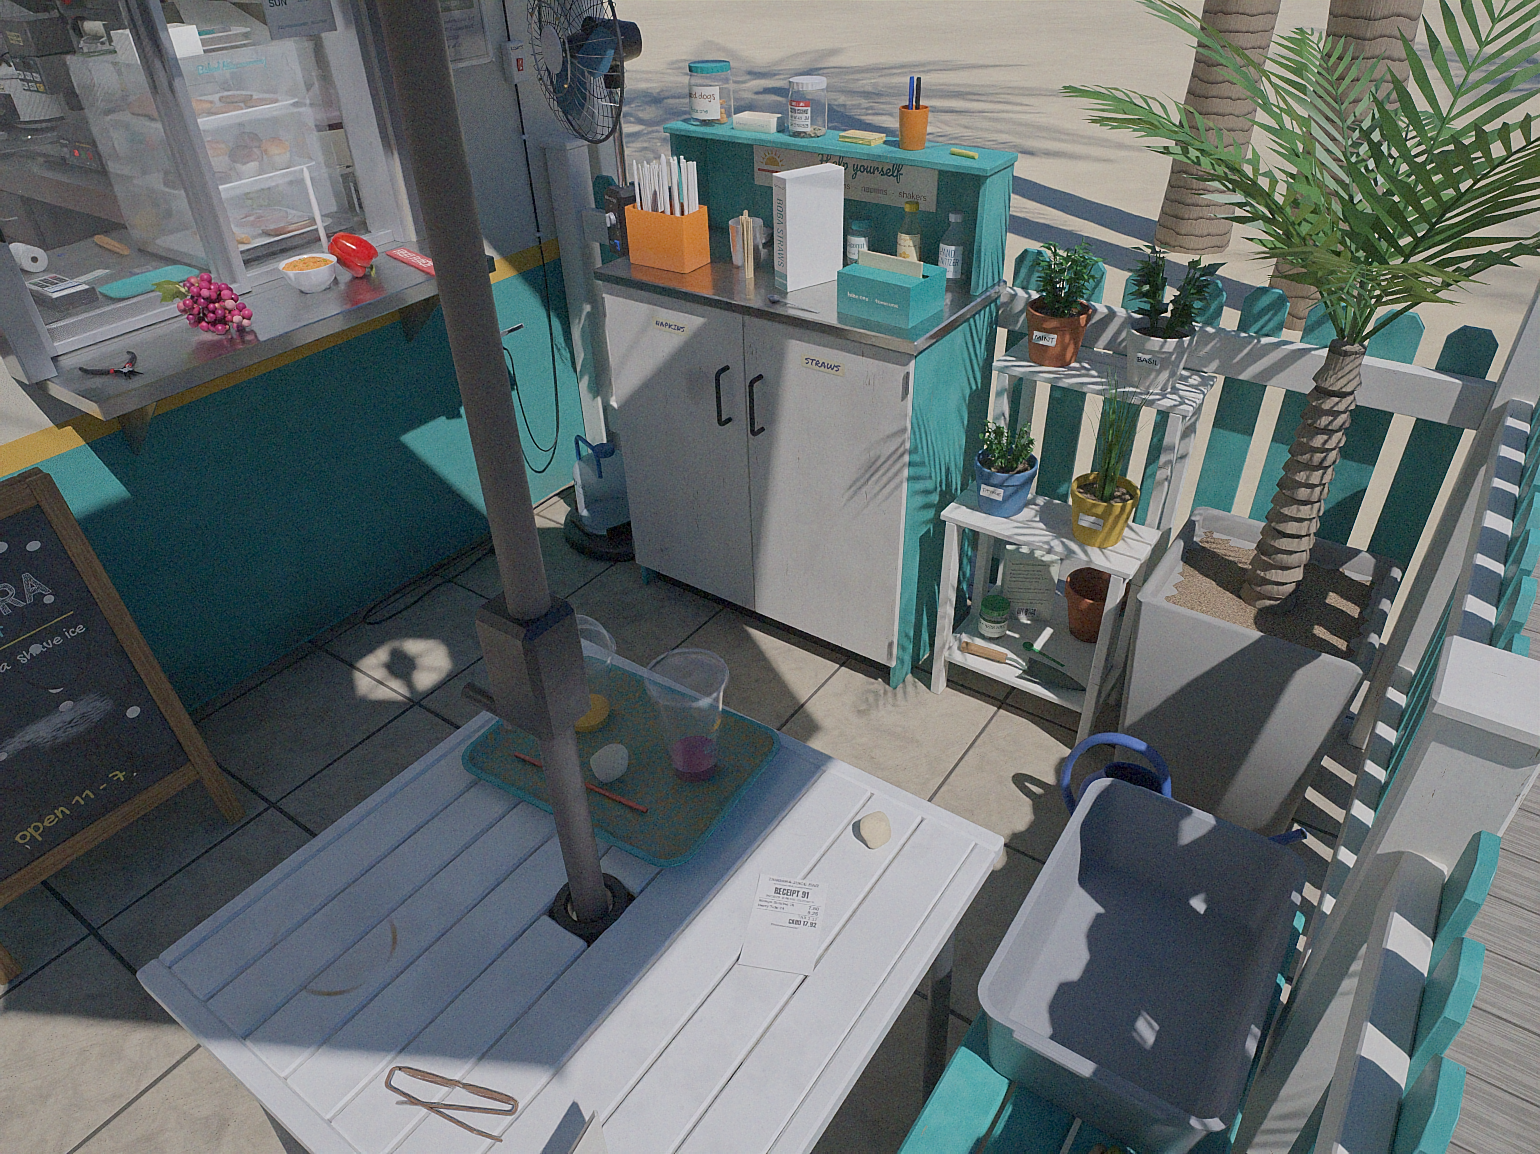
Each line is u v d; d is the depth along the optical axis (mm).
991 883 2049
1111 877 1506
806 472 2317
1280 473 2183
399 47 622
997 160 2045
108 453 2173
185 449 2310
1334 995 1143
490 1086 971
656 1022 1022
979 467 2160
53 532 1869
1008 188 2124
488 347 742
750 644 2697
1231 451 2222
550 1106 954
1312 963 1163
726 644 2699
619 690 1432
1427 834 977
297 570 2659
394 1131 937
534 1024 1023
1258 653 1870
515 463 802
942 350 2108
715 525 2592
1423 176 1365
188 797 2294
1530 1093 1669
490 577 2982
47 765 1915
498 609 896
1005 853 2110
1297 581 1975
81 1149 1653
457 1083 940
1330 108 3927
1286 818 2043
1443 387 1886
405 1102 940
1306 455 1810
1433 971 924
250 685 2609
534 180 2892
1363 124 1728
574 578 2968
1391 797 1026
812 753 1325
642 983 1058
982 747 2362
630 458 2657
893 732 2412
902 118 2102
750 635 2729
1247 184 1588
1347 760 2298
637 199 2321
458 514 3062
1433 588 2051
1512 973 1850
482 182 2747
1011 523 2186
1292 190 1448
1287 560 1923
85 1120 1693
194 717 2514
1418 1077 776
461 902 1147
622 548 3001
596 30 2320
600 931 1113
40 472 1859
